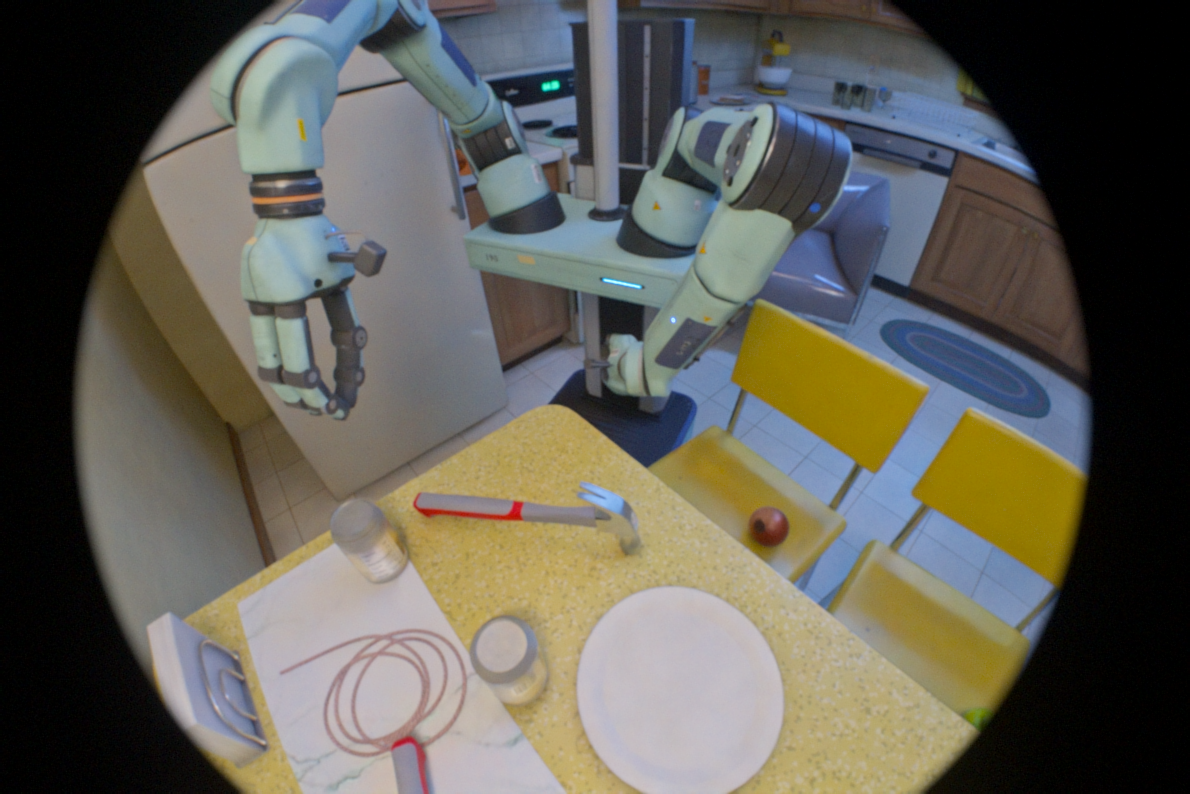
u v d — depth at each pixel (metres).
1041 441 1.598
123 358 1.004
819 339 0.831
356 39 0.390
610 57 0.763
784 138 0.346
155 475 0.899
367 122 1.018
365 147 1.047
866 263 1.551
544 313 1.957
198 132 0.789
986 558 1.275
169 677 0.365
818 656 0.484
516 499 0.672
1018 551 0.658
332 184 1.042
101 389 0.792
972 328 2.195
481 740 0.443
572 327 2.137
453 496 0.620
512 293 1.787
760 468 1.032
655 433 1.413
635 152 0.957
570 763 0.425
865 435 0.816
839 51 2.391
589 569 0.584
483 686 0.484
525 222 0.923
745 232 0.413
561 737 0.444
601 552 0.601
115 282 1.140
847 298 1.669
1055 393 1.796
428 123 1.115
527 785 0.411
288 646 0.518
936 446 1.629
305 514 1.564
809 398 0.892
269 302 0.336
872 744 0.409
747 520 0.935
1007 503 0.653
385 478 1.672
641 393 0.692
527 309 1.881
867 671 0.465
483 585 0.575
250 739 0.414
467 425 1.778
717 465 1.046
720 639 0.504
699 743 0.427
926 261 2.164
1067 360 1.785
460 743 0.441
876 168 2.140
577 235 0.918
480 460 0.732
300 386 0.374
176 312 1.502
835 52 2.412
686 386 1.963
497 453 0.741
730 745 0.423
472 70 0.704
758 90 2.514
